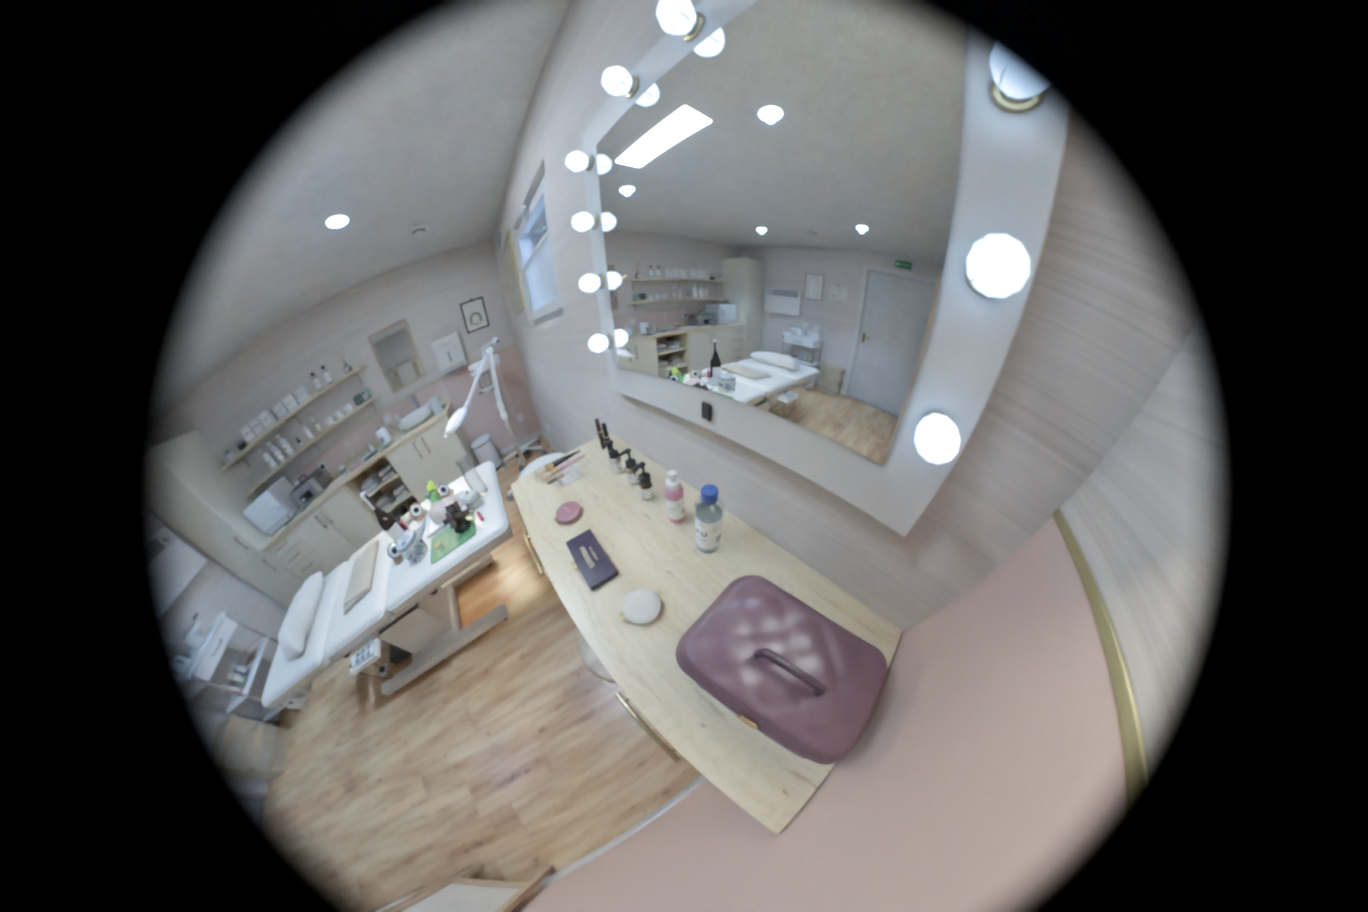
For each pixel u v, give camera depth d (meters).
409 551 0.585
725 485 0.588
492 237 1.081
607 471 0.769
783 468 0.433
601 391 0.844
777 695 0.227
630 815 0.431
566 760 0.583
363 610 0.417
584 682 0.876
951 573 0.234
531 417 2.470
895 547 0.311
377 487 1.137
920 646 0.255
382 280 0.646
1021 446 0.114
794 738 0.183
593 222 0.341
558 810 0.403
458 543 0.717
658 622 0.425
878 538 0.333
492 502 0.895
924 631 0.272
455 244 0.892
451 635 0.867
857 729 0.171
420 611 0.723
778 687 0.234
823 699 0.210
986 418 0.141
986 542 0.178
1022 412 0.103
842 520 0.380
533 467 1.200
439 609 0.878
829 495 0.381
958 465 0.190
